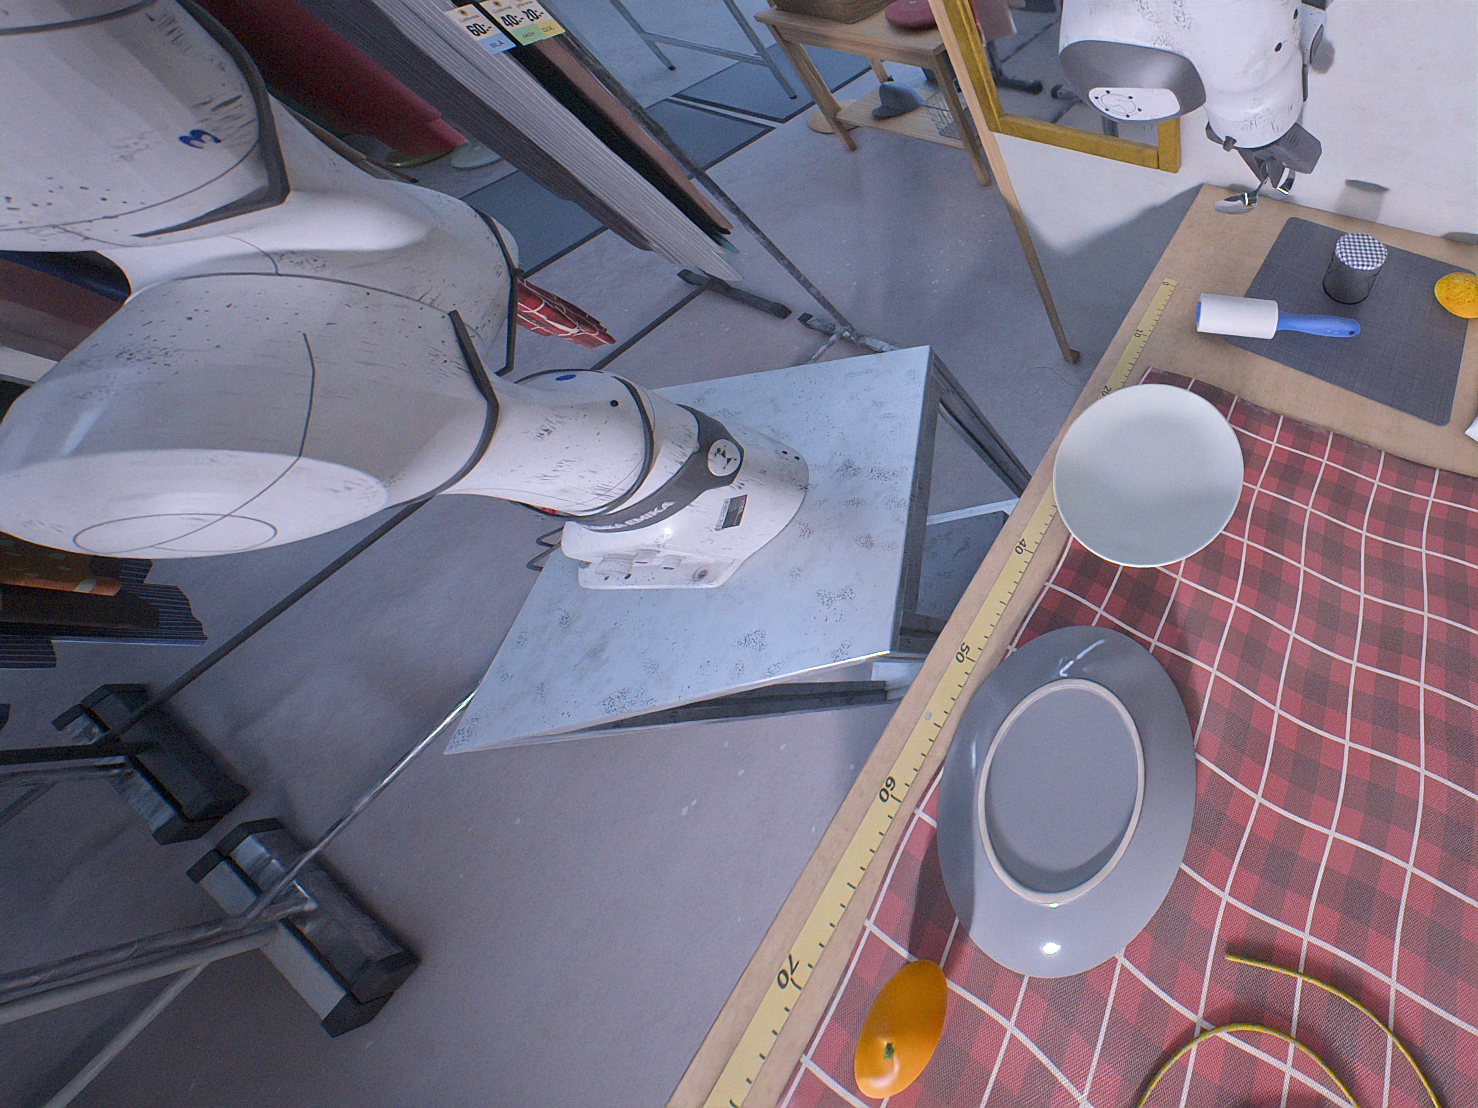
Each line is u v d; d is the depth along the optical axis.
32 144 0.174
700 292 1.733
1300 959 0.330
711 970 0.878
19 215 0.180
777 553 0.524
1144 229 1.007
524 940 0.900
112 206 0.191
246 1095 0.802
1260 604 0.458
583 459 0.371
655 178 0.901
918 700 0.417
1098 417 0.562
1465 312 0.650
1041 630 0.446
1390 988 0.322
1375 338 0.645
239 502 0.223
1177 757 0.381
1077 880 0.335
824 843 0.365
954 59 0.844
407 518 1.365
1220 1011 0.317
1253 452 0.550
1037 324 1.774
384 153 2.463
